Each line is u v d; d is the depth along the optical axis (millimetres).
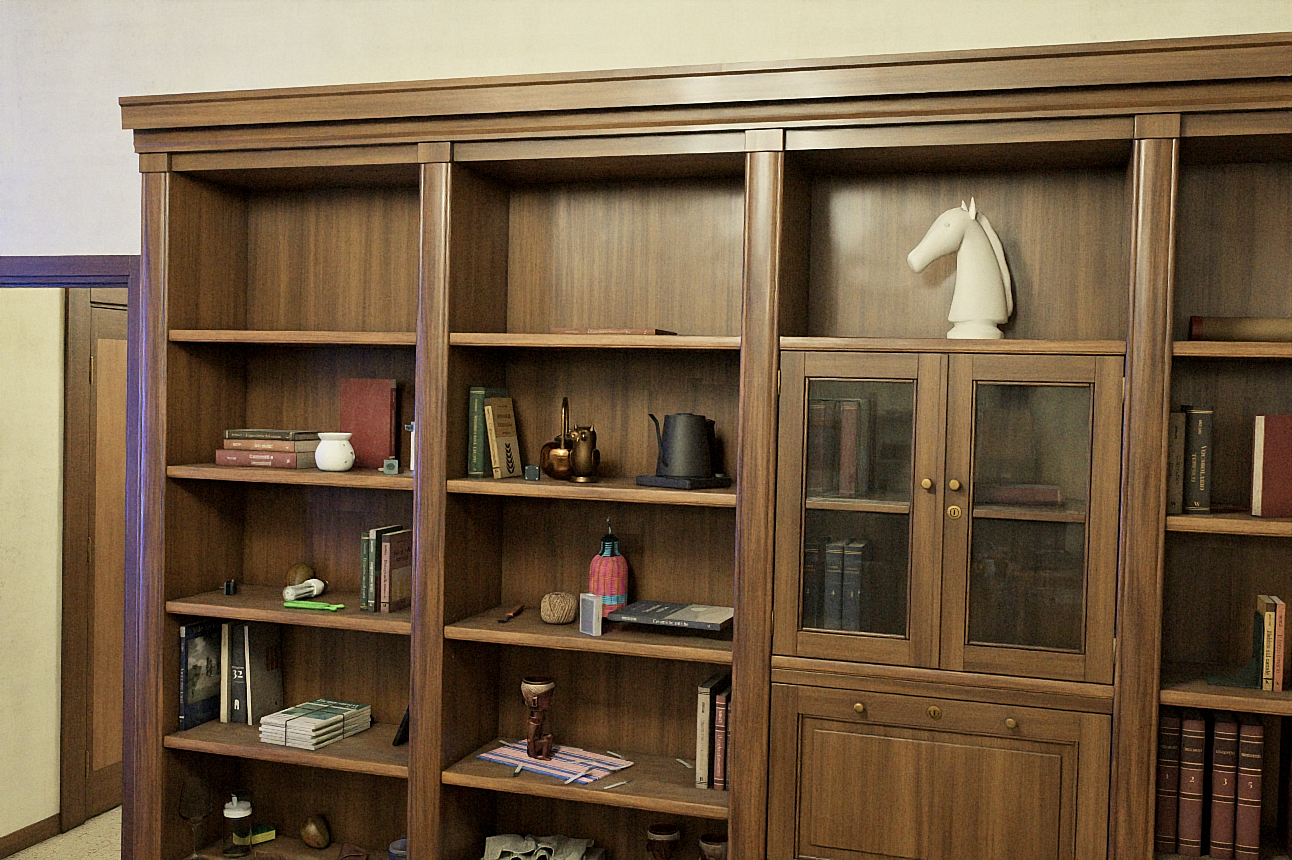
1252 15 2809
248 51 3594
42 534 4927
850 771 2772
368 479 3112
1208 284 2833
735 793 2835
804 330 3070
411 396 3442
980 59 2572
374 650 3493
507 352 3354
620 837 3285
